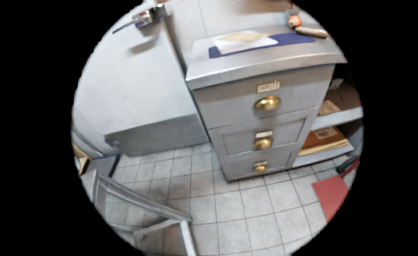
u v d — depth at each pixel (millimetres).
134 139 1187
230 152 667
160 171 1205
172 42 726
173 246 759
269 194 886
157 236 817
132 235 712
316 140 937
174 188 1061
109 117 971
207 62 400
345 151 839
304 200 801
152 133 1152
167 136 1199
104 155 1402
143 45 649
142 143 1240
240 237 741
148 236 821
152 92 864
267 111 474
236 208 869
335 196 747
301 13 634
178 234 812
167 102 935
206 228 814
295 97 438
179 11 615
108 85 781
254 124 519
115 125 1039
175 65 753
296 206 790
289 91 418
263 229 745
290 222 734
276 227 735
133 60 697
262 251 658
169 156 1310
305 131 587
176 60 737
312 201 782
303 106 471
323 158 855
